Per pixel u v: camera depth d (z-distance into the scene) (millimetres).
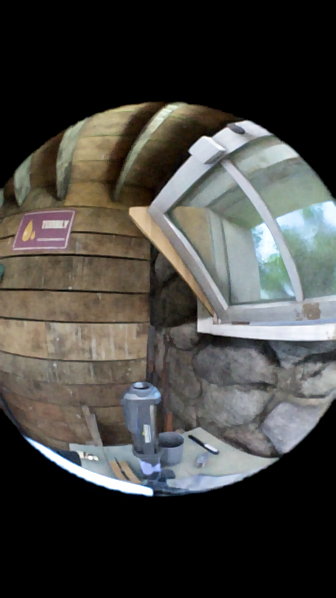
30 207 683
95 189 908
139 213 411
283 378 287
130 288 978
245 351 394
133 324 964
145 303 1008
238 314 409
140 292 1003
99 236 915
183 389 658
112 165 772
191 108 212
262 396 319
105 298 908
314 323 221
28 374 633
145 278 1023
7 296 620
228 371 443
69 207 830
